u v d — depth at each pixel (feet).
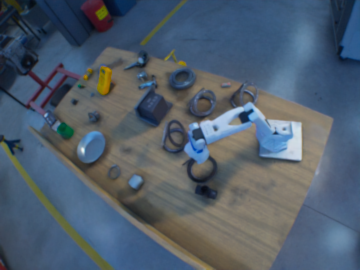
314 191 4.445
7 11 9.226
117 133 3.067
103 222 5.529
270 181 2.229
